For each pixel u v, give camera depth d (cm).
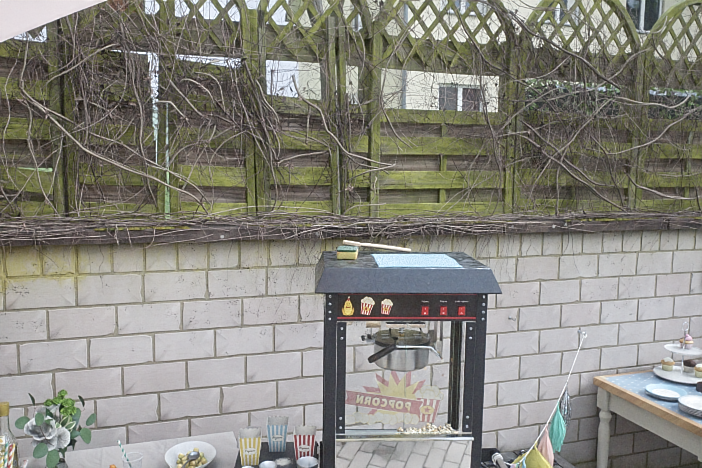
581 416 326.1
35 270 232.7
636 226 318.5
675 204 341.9
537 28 295.5
